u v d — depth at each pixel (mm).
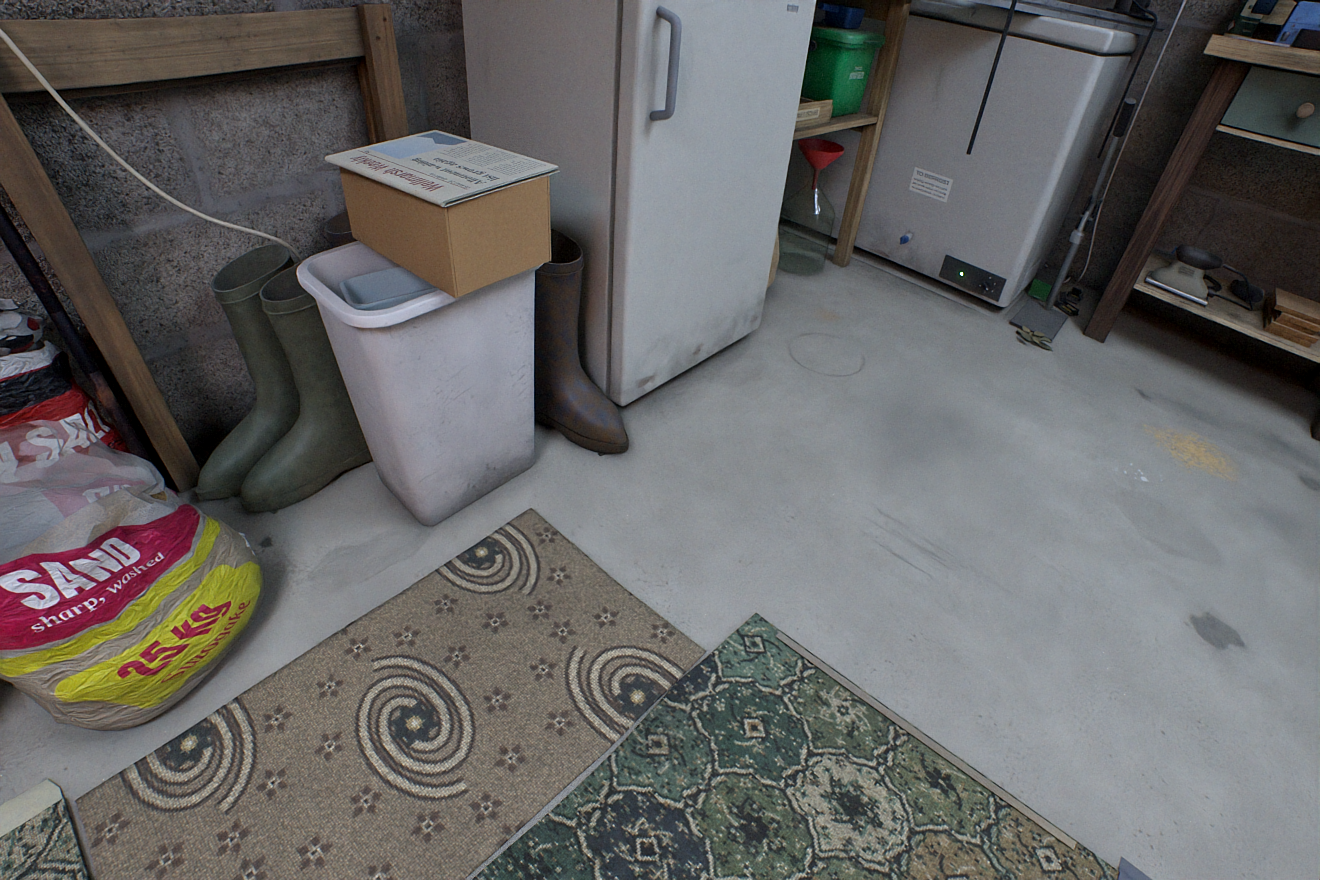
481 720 817
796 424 1392
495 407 1043
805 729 848
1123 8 1611
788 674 915
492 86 1143
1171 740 861
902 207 1971
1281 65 1269
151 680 714
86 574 634
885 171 1953
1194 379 1750
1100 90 1566
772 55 1126
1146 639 1005
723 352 1593
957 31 1614
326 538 1033
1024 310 1947
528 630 935
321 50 963
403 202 794
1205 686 937
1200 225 1882
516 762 779
